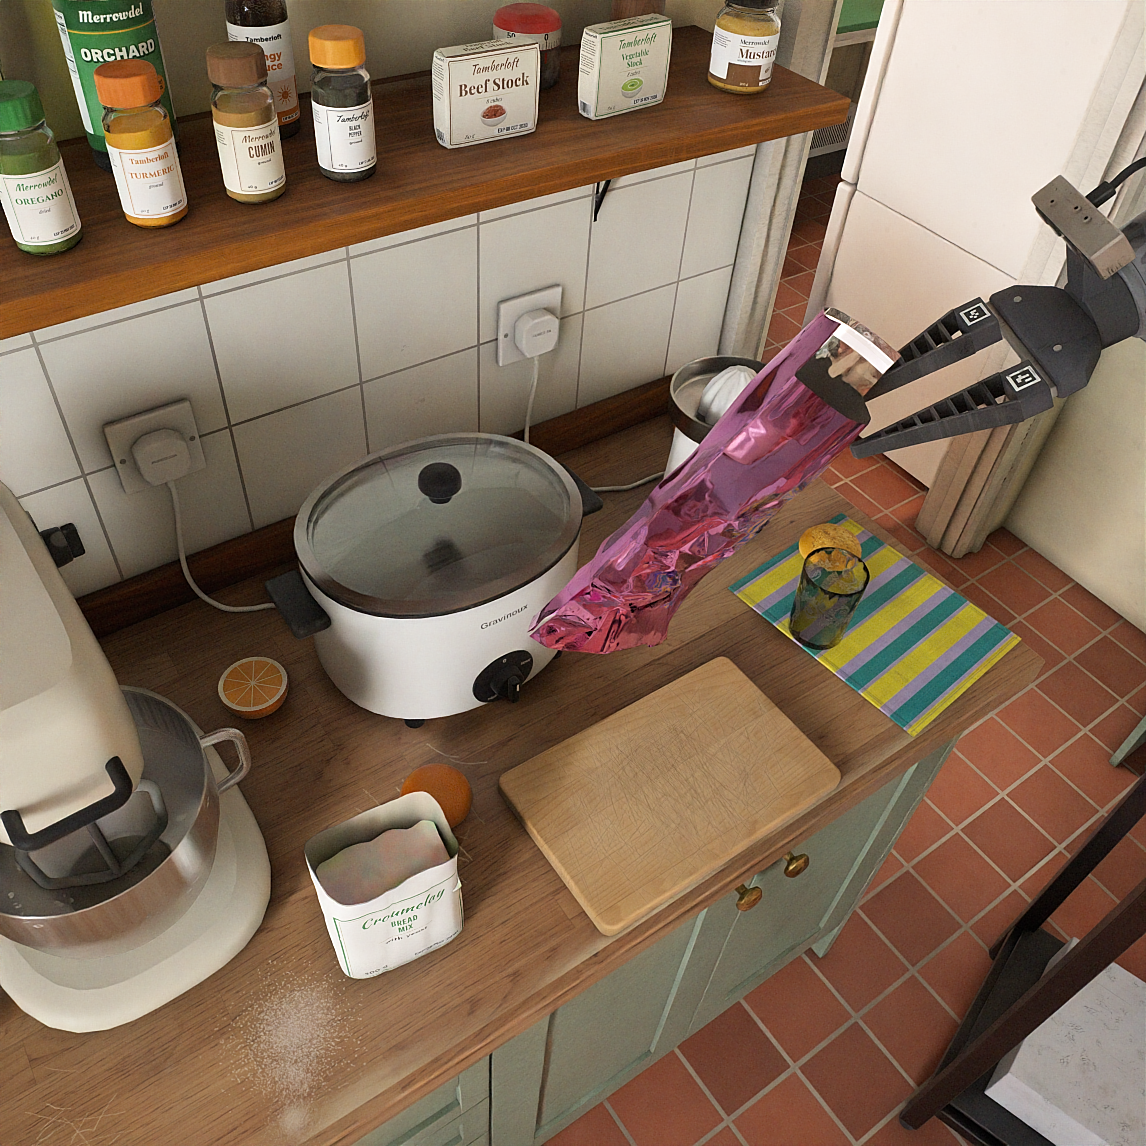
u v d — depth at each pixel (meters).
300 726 1.016
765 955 1.521
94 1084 0.766
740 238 1.313
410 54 0.893
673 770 0.984
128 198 0.655
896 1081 1.660
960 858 1.966
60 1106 0.753
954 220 2.318
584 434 1.350
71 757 0.617
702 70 0.950
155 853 0.859
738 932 1.272
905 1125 1.599
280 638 1.095
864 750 1.036
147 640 1.081
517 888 0.907
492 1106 1.121
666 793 0.966
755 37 0.871
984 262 2.299
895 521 2.661
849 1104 1.631
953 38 2.137
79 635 0.646
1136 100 1.756
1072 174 1.917
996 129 2.139
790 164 1.256
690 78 0.933
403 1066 0.793
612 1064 1.385
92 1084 0.766
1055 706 2.250
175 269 0.651
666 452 1.361
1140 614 2.418
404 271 1.033
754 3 0.855
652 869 0.908
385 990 0.835
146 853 0.858
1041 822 2.033
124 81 0.601
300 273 0.963
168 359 0.939
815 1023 1.723
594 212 1.131
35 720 0.600
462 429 1.231
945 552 2.586
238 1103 0.765
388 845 0.816
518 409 1.267
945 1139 1.598
